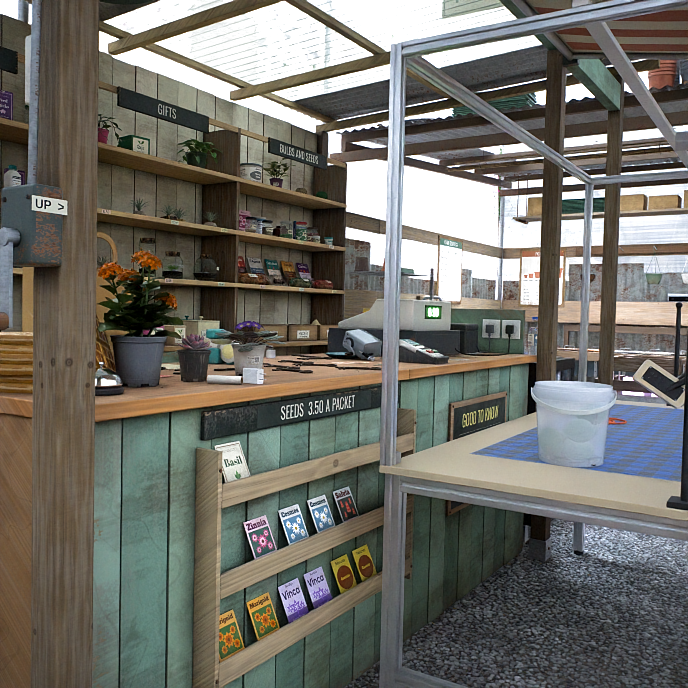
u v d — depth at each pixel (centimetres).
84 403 116.4
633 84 197.5
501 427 239.9
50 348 113.3
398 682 176.7
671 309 739.7
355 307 576.9
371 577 202.7
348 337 261.5
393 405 174.6
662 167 732.4
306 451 184.5
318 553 179.0
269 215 478.8
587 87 368.0
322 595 187.4
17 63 296.0
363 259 547.6
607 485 160.4
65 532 114.5
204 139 424.1
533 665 226.7
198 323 381.9
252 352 182.4
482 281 811.0
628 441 218.1
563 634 249.1
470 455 190.8
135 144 359.3
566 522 385.6
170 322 158.4
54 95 111.5
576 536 333.9
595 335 792.9
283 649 168.6
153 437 141.6
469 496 165.3
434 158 680.5
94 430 118.3
